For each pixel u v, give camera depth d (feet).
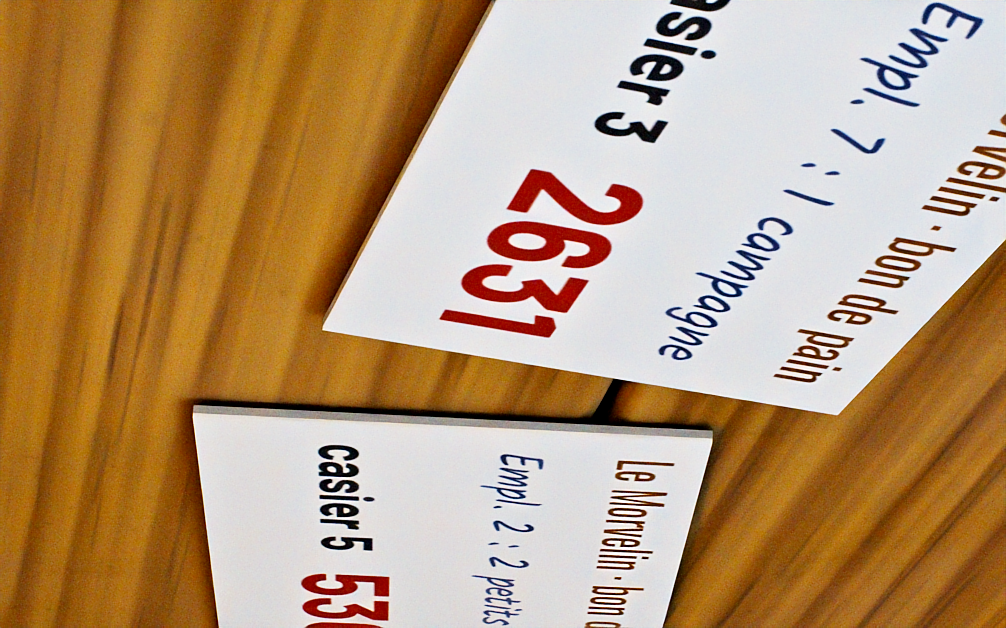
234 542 1.335
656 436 1.224
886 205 1.036
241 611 1.415
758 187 1.026
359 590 1.387
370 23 0.948
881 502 1.301
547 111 0.981
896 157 1.005
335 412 1.215
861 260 1.075
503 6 0.922
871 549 1.352
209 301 1.131
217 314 1.142
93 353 1.175
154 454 1.266
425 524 1.312
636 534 1.319
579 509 1.293
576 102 0.975
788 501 1.302
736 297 1.103
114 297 1.130
